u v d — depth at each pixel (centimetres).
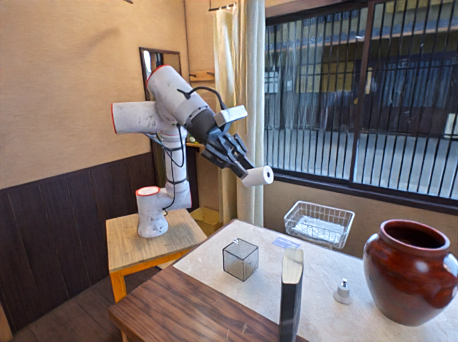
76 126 170.4
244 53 142.0
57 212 168.4
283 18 185.3
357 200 180.8
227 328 59.3
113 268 102.5
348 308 63.2
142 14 196.8
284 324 51.9
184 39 233.7
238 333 57.9
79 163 175.4
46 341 153.2
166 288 72.0
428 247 62.2
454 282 50.3
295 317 51.9
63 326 162.8
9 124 142.3
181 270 78.8
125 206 209.0
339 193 187.2
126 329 61.1
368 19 153.2
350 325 58.7
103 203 193.2
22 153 148.9
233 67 188.3
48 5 148.6
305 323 59.6
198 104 56.5
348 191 182.4
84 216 183.1
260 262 81.1
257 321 60.8
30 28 143.5
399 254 53.7
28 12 141.8
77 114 169.8
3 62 136.5
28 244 157.7
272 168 222.9
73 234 178.8
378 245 58.0
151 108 65.2
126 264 104.6
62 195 169.3
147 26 201.7
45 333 158.4
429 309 52.0
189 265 80.9
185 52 236.9
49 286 171.0
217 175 255.9
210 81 223.5
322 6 163.7
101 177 189.0
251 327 59.3
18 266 155.2
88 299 183.5
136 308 65.7
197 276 76.0
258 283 72.4
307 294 67.9
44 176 159.6
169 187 122.0
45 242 165.2
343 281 65.1
